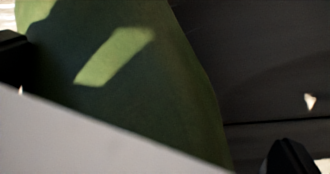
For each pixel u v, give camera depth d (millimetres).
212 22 150
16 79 105
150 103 95
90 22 102
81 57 99
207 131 102
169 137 93
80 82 96
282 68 144
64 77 98
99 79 96
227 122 152
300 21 141
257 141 149
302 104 143
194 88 106
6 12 174
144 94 96
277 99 146
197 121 100
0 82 95
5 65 94
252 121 150
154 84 98
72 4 105
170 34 110
